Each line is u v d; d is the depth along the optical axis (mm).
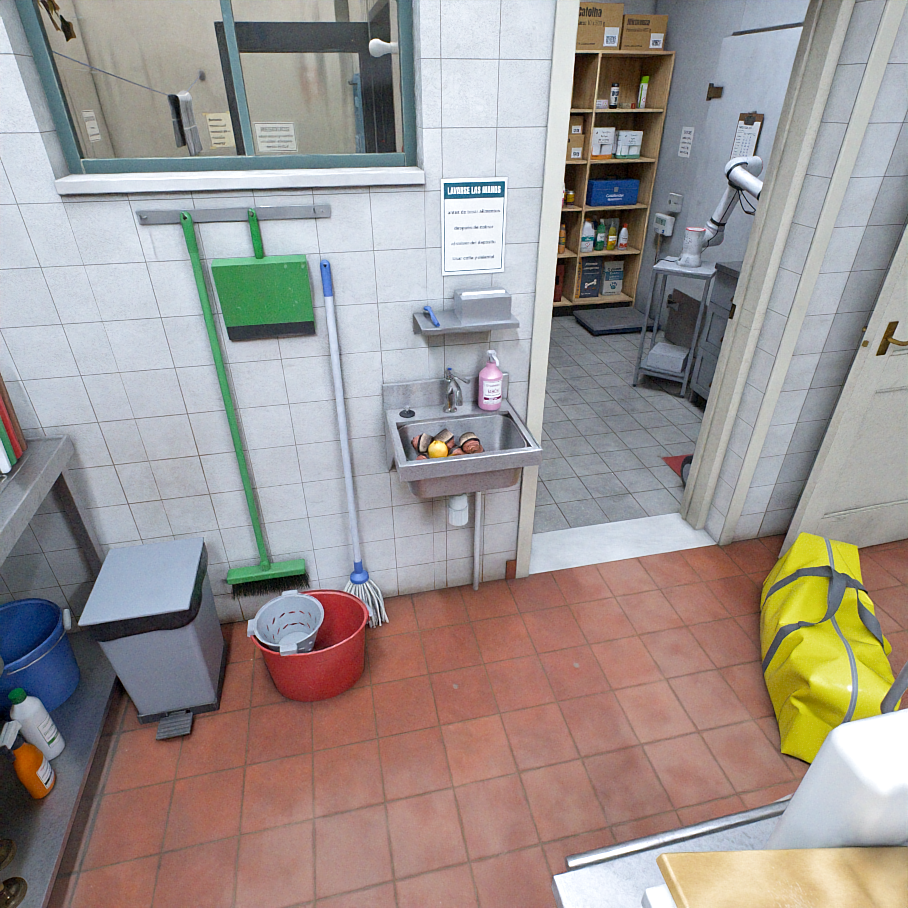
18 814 1521
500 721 1881
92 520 1884
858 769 533
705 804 1661
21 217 1421
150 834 1595
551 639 2165
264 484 1955
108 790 1696
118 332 1606
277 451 1902
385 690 1980
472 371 1906
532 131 1572
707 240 3542
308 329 1692
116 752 1792
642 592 2370
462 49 1441
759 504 2548
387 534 2180
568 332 4963
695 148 4299
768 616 2032
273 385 1782
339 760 1772
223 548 2052
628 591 2374
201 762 1766
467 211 1639
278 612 1955
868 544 2584
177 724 1832
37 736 1586
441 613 2274
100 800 1670
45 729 1597
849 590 1967
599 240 5043
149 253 1522
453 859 1542
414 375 1868
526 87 1514
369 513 2112
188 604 1645
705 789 1697
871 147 1807
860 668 1648
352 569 2232
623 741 1823
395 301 1730
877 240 1985
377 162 1624
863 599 1956
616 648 2129
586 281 5268
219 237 1539
